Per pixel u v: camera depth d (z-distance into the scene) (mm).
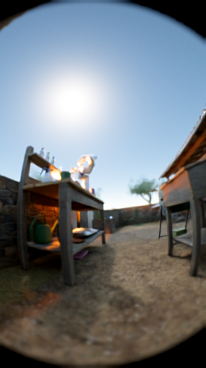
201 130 1742
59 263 1044
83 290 537
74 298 439
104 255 1316
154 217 4782
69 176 976
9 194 964
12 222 927
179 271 484
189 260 562
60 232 735
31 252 1055
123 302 363
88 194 1297
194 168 553
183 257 669
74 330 172
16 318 160
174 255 796
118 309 309
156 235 1933
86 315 283
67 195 810
